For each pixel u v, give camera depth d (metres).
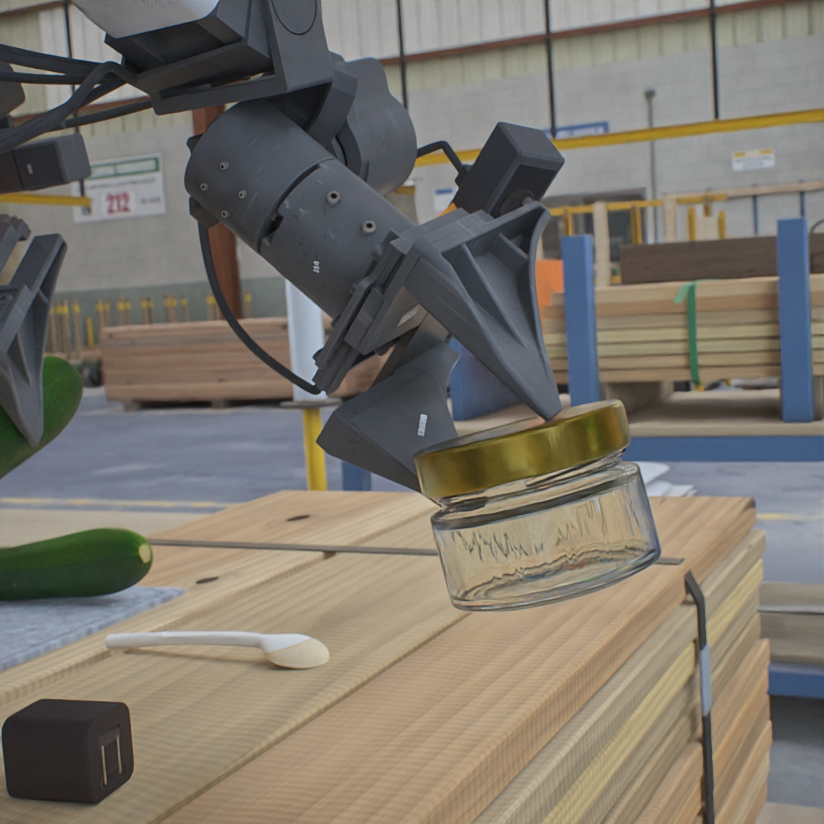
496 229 0.531
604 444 0.459
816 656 2.390
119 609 0.898
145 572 0.915
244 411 10.260
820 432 2.291
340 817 0.526
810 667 2.384
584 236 2.475
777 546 4.089
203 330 10.582
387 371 0.581
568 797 0.679
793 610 2.696
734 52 15.236
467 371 2.754
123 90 19.434
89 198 18.681
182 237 19.074
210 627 0.847
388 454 0.532
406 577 0.956
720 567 1.051
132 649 0.805
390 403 0.559
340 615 0.856
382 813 0.528
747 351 2.463
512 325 0.506
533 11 16.439
